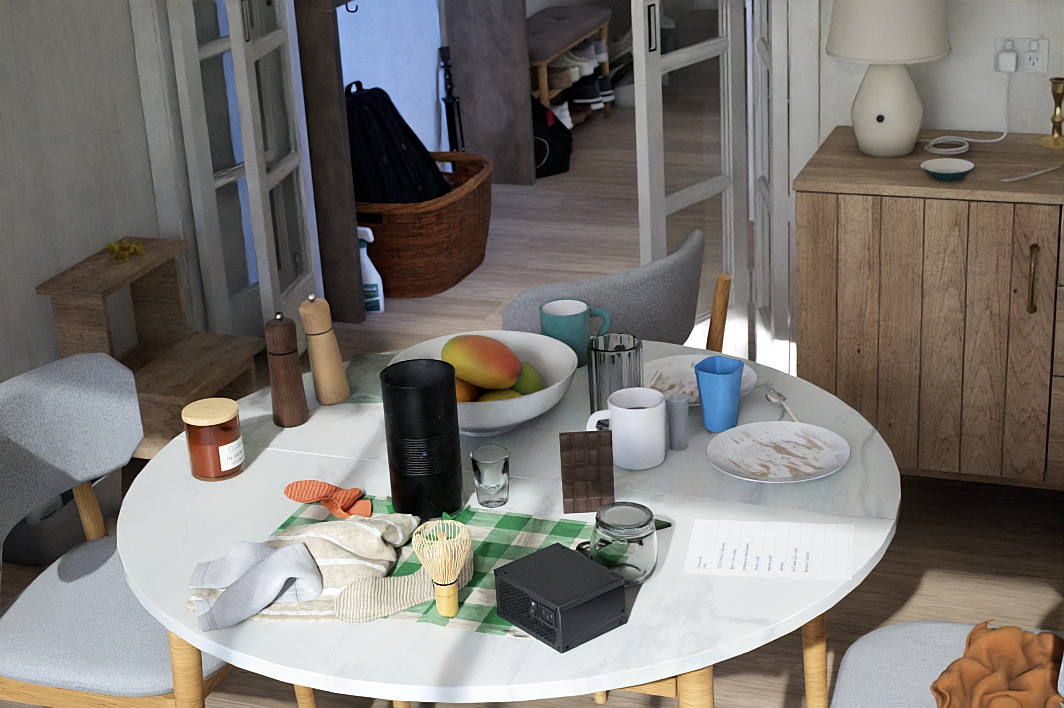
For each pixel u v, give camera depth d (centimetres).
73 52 435.9
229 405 254.4
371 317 531.4
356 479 252.3
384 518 230.6
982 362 361.6
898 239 358.4
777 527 231.3
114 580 285.1
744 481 244.7
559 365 270.8
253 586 217.8
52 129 430.5
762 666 338.6
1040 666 237.5
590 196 635.7
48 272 434.0
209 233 479.1
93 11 442.2
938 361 365.0
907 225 356.6
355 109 533.9
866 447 252.6
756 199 452.7
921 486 406.0
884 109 367.7
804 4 393.0
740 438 255.4
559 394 258.4
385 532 226.4
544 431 264.2
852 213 359.9
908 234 357.3
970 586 362.2
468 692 200.1
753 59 442.1
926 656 250.6
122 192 461.3
